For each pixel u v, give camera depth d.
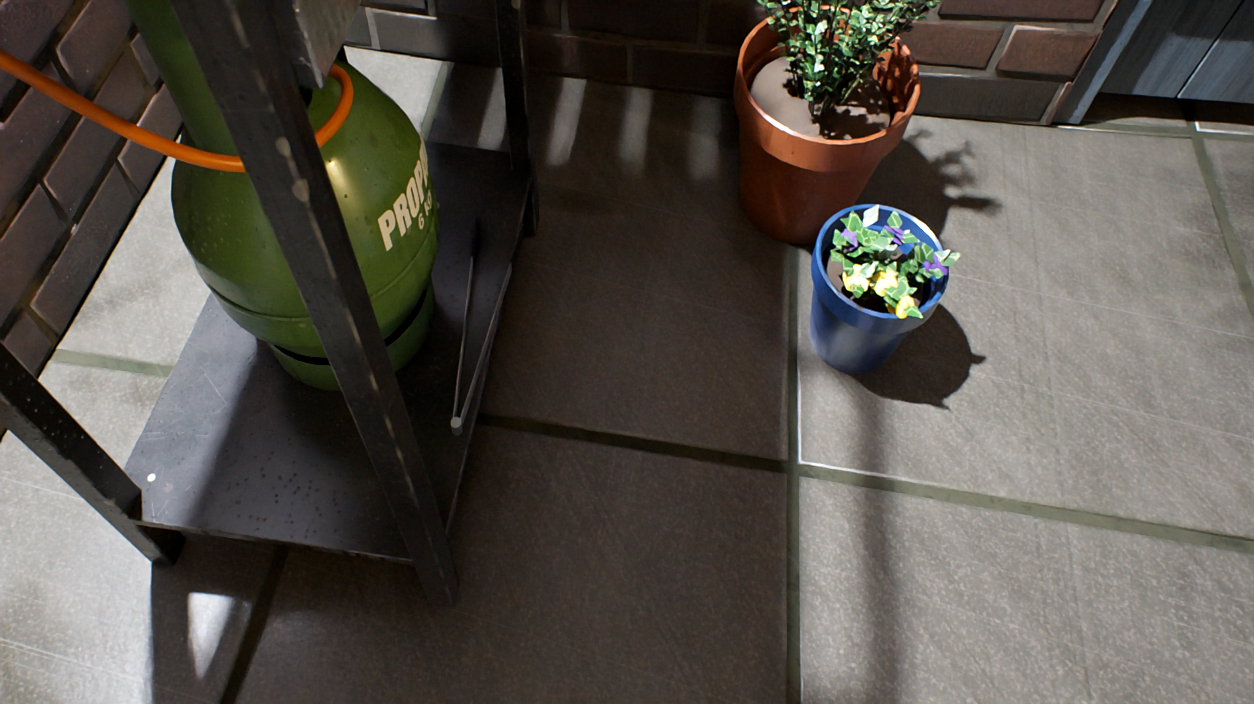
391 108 0.803
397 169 0.775
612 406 1.042
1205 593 0.932
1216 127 1.297
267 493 0.855
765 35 1.129
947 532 0.962
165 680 0.874
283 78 0.402
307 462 0.873
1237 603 0.927
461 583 0.925
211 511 0.845
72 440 0.752
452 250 1.024
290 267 0.484
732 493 0.983
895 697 0.868
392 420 0.617
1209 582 0.938
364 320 0.537
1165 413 1.043
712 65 1.303
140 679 0.874
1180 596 0.929
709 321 1.111
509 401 1.045
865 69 1.041
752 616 0.908
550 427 1.028
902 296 0.944
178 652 0.888
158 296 1.126
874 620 0.908
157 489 0.858
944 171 1.256
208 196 0.725
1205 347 1.094
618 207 1.218
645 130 1.303
